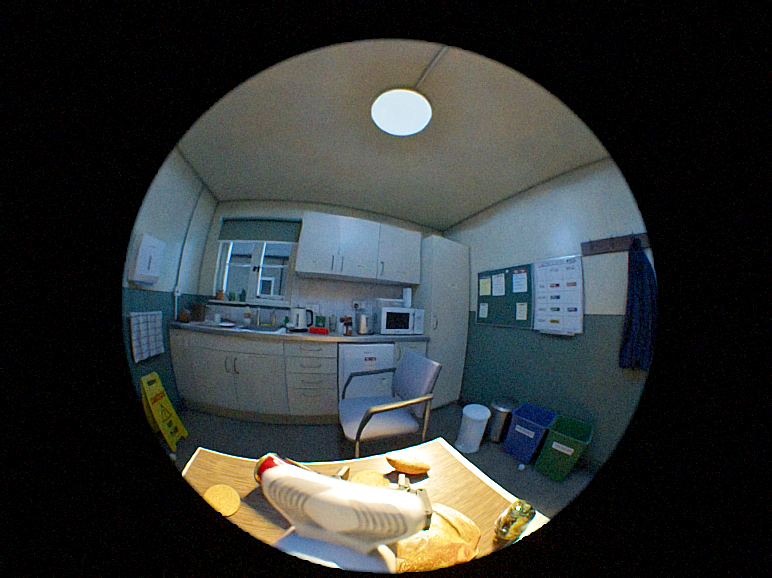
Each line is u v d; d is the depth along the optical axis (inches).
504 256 57.93
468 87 15.08
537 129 18.76
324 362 53.19
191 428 23.95
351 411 38.59
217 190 42.12
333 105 22.54
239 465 8.09
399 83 17.11
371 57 10.02
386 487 10.08
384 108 22.80
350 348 55.32
